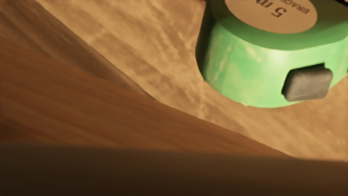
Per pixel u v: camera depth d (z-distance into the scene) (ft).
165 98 1.768
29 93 0.383
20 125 0.337
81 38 1.838
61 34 1.823
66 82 0.423
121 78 1.790
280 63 1.303
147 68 1.762
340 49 1.349
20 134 0.327
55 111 0.370
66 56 1.783
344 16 1.391
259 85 1.327
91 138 0.351
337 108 1.530
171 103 1.764
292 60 1.305
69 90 0.411
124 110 0.409
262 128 1.650
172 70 1.724
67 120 0.364
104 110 0.398
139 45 1.748
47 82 0.411
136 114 0.410
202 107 1.718
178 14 1.654
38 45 1.779
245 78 1.324
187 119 0.434
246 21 1.327
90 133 0.357
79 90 0.417
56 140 0.334
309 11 1.381
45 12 1.854
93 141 0.348
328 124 1.556
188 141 0.395
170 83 1.742
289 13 1.366
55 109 0.373
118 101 0.422
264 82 1.323
